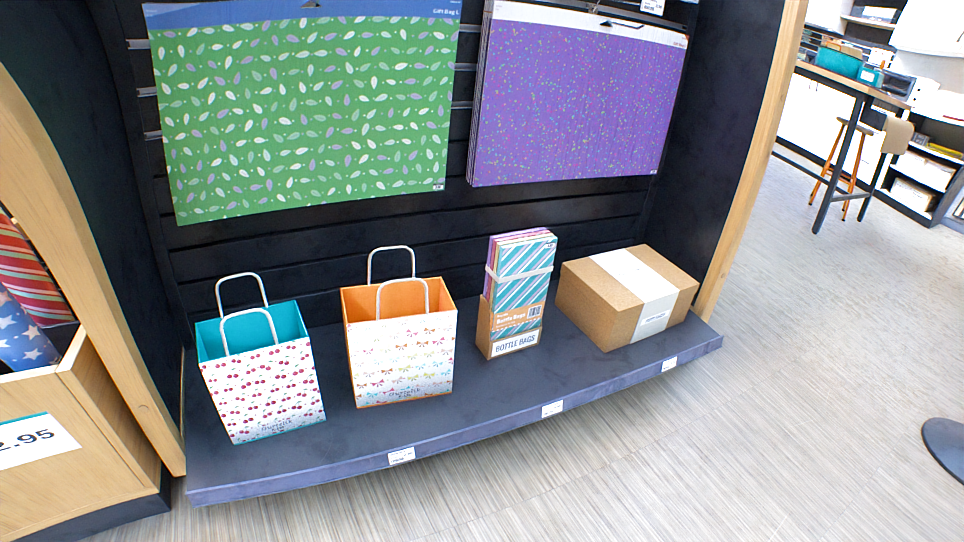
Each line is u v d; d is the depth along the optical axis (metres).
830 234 2.370
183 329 0.799
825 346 1.425
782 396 1.195
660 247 1.288
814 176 2.620
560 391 0.913
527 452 0.973
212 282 0.793
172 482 0.718
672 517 0.853
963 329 1.657
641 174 1.127
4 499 0.489
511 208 1.061
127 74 0.532
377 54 0.691
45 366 0.457
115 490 0.563
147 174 0.624
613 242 1.296
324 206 0.842
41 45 0.381
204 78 0.566
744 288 1.690
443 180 0.879
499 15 0.749
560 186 1.096
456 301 1.117
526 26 0.784
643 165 1.114
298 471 0.658
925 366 1.372
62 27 0.420
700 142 1.098
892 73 3.122
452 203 0.979
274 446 0.693
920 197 3.065
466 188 0.976
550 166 0.983
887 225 2.816
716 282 1.131
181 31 0.510
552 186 1.084
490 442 0.984
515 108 0.869
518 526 0.814
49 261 0.392
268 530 0.699
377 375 0.778
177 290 0.755
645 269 1.121
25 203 0.359
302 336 0.725
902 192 3.216
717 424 1.092
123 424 0.548
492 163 0.911
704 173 1.107
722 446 1.029
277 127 0.672
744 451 1.017
